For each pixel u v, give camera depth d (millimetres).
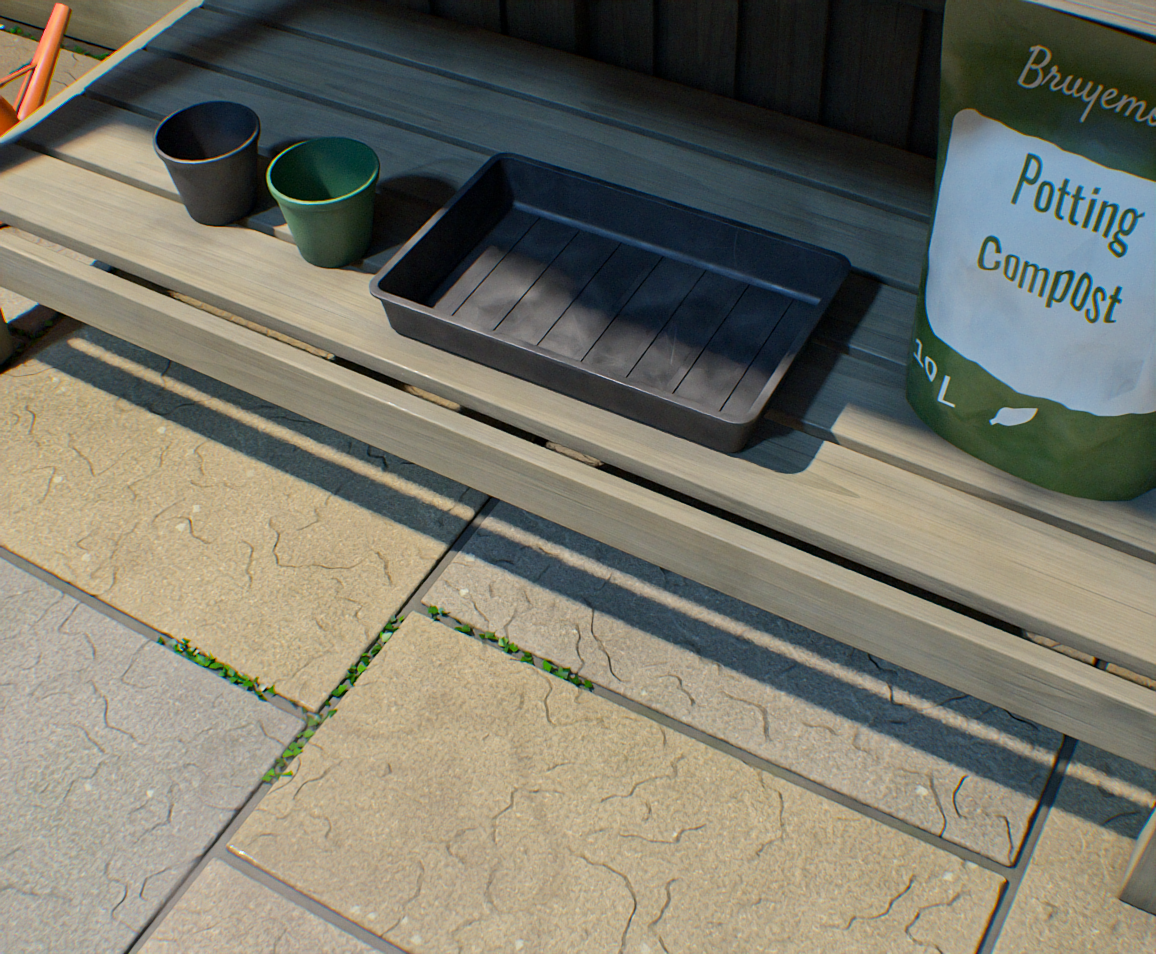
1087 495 1166
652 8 1616
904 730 1307
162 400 1625
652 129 1533
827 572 1151
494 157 1418
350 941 1182
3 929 1191
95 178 1508
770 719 1320
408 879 1220
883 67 1520
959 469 1194
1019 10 1014
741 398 1253
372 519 1497
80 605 1429
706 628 1392
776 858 1224
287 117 1571
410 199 1471
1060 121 1028
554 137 1528
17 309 1741
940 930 1173
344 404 1329
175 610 1422
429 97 1587
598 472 1231
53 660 1383
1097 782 1261
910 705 1325
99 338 1700
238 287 1378
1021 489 1177
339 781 1287
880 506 1170
